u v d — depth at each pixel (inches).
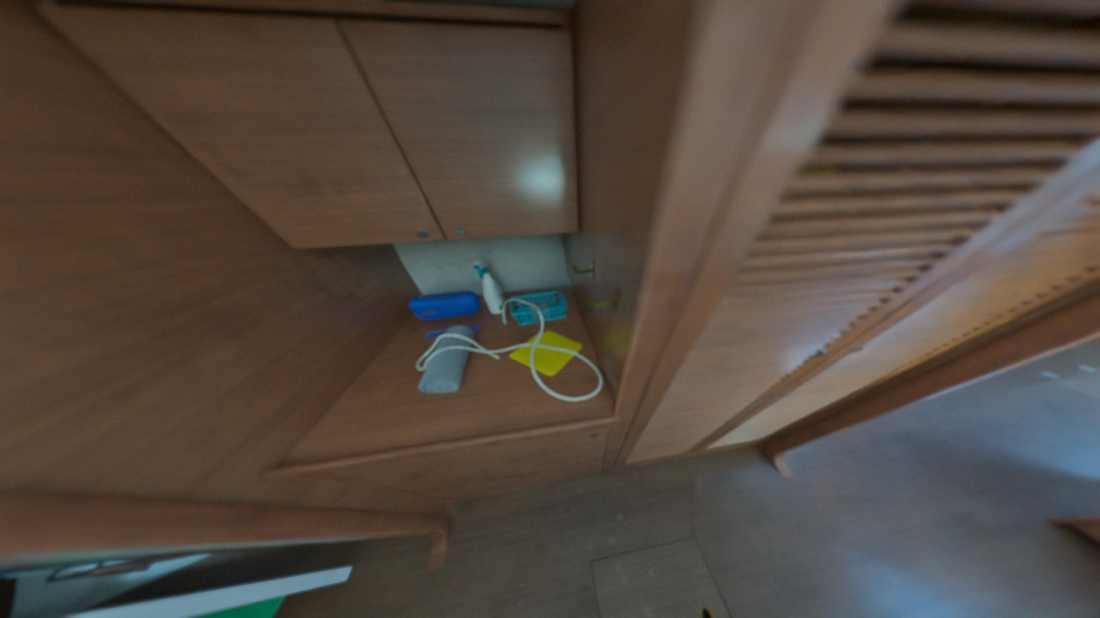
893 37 4.53
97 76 11.63
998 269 11.99
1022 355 16.96
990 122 6.14
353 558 31.72
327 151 15.13
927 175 7.16
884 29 4.64
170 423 12.02
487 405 19.94
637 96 7.54
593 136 12.95
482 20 12.76
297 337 18.58
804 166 13.21
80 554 9.54
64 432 9.48
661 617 26.79
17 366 8.86
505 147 16.44
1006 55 5.06
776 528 33.23
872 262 9.84
